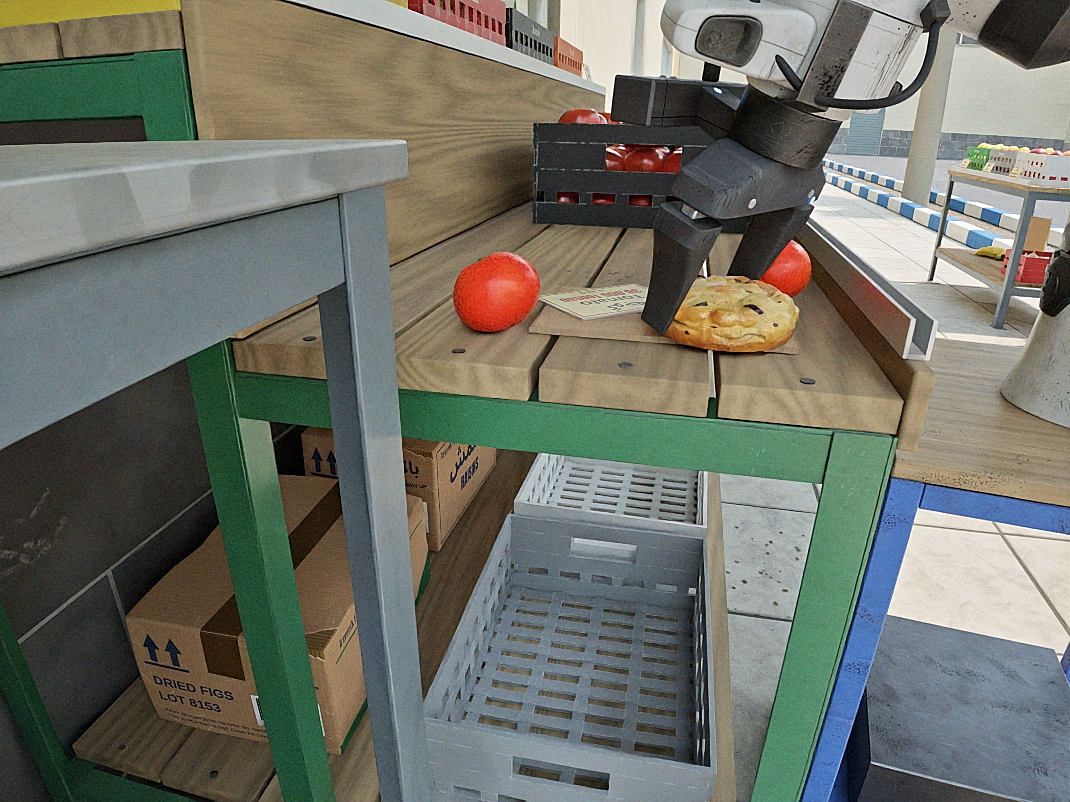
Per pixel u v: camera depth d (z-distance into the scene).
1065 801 0.615
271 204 0.185
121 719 0.813
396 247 0.660
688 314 0.414
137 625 0.750
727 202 0.356
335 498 0.998
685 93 0.388
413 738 0.372
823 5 0.308
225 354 0.444
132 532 0.898
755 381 0.383
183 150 0.187
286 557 0.540
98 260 0.142
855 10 0.303
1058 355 0.557
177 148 0.203
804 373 0.396
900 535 0.516
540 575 1.056
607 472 1.423
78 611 0.818
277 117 0.447
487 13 1.057
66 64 0.393
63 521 0.783
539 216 0.939
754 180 0.358
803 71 0.326
